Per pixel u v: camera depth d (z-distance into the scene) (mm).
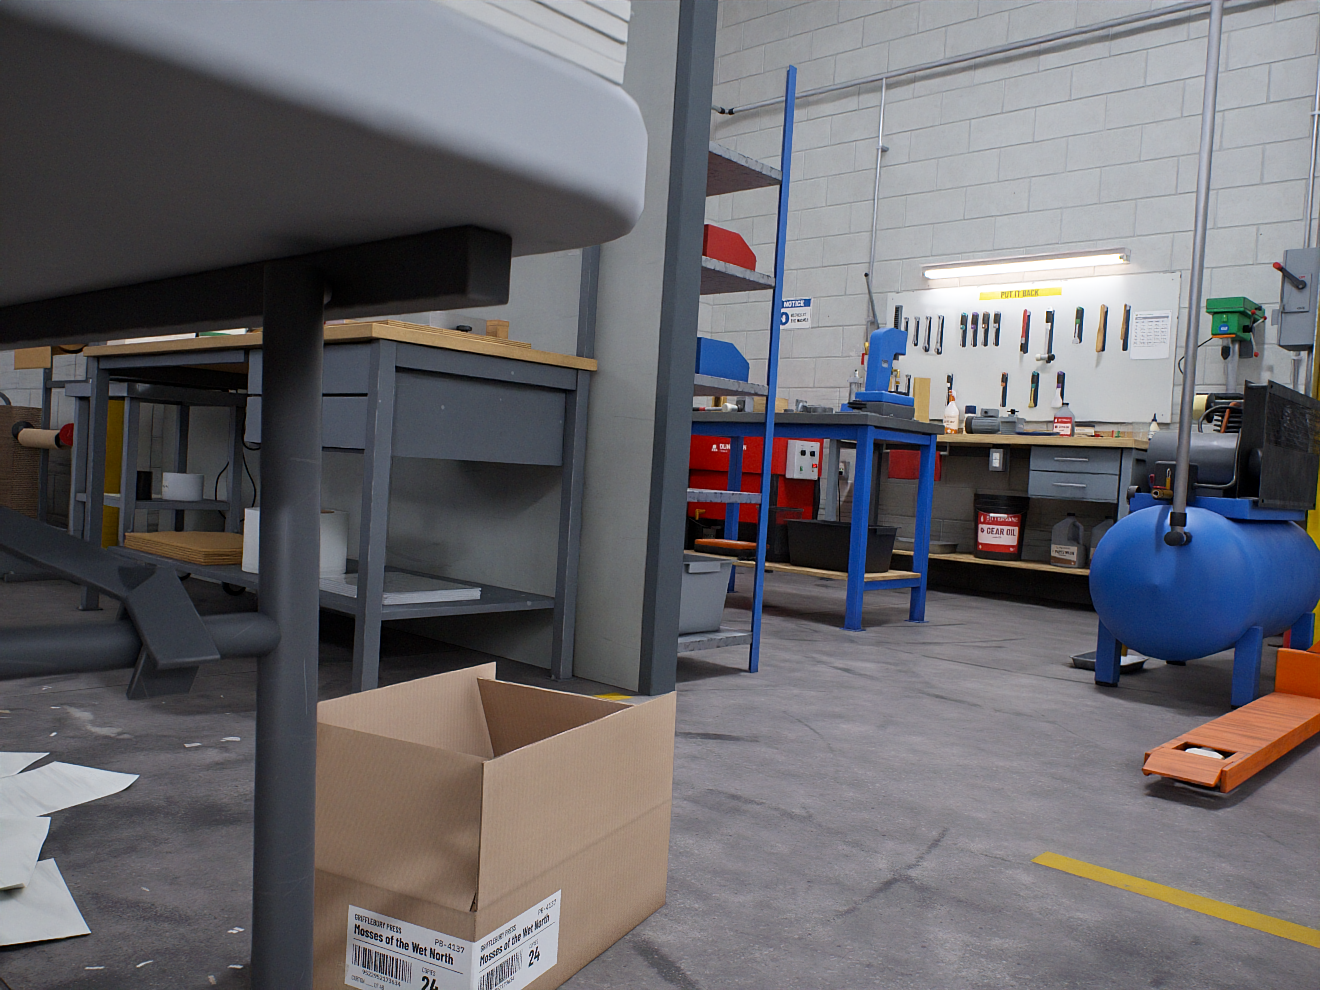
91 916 1333
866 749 2405
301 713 449
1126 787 2223
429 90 307
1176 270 5643
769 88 7476
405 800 1162
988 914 1514
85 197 402
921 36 6683
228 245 482
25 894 1383
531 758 1142
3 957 1216
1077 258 5918
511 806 1111
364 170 339
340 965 1142
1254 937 1491
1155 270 5710
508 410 2802
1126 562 3167
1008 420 5847
